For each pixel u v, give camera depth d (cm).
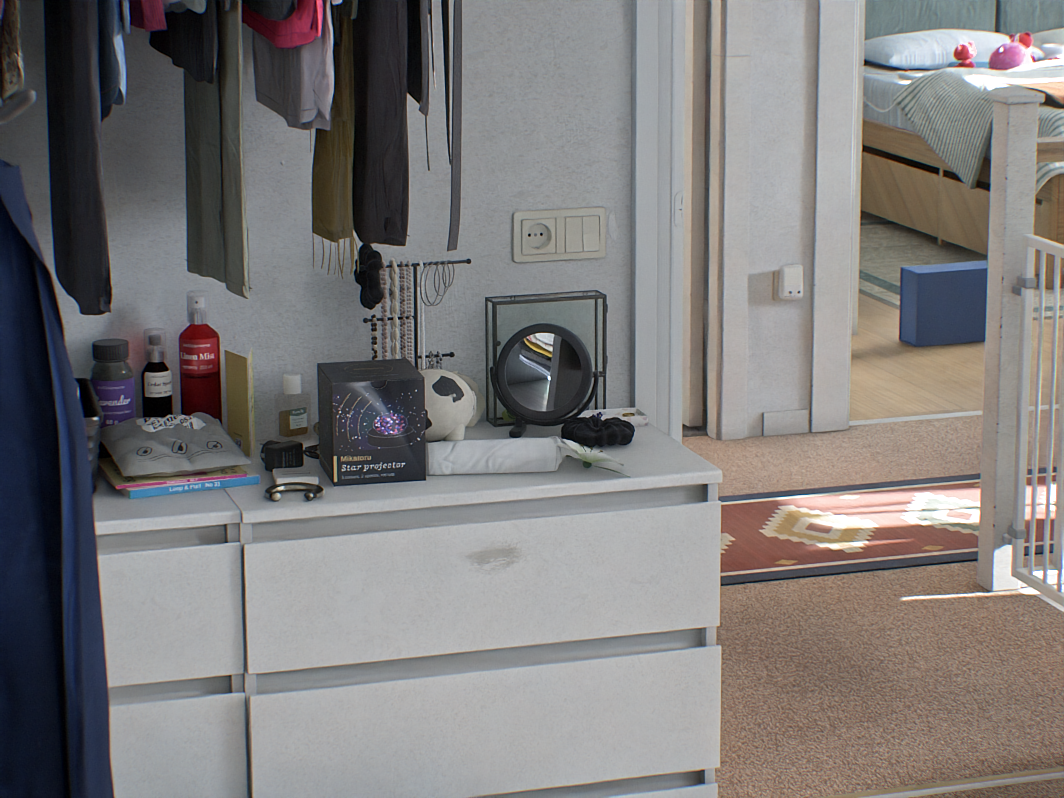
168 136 392.0
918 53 1040.0
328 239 379.7
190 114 371.0
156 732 367.8
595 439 396.6
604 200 414.8
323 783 375.2
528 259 412.1
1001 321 555.0
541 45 406.3
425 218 406.6
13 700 198.5
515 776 384.0
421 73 354.5
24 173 386.8
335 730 374.0
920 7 1086.2
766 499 639.8
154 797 369.7
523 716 382.3
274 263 400.9
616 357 420.9
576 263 415.6
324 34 351.5
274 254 400.6
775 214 691.3
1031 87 918.6
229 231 358.8
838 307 700.7
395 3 348.2
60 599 201.9
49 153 372.9
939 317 811.3
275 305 402.4
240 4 346.9
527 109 407.8
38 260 202.2
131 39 387.4
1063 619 549.8
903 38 1053.0
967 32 1059.0
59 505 201.5
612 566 382.4
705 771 396.1
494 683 379.9
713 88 683.1
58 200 371.4
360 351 408.0
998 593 567.4
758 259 692.5
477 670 382.7
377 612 373.0
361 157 367.7
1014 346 557.0
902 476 662.3
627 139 413.8
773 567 584.9
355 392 374.4
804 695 505.1
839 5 682.7
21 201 200.4
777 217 691.6
